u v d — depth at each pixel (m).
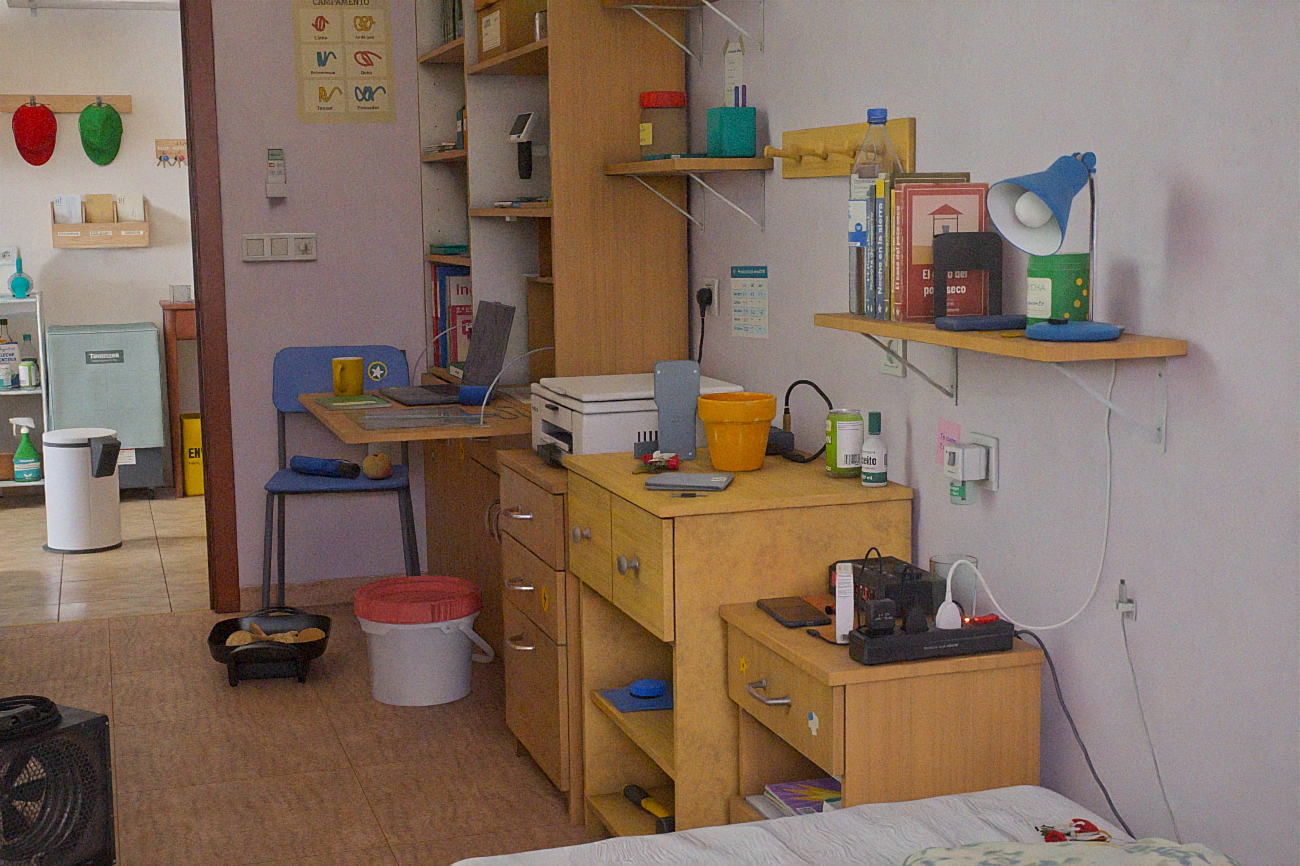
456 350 5.182
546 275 4.503
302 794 3.643
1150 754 2.266
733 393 3.142
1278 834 2.024
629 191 3.808
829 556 2.830
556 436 3.598
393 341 5.351
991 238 2.454
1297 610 1.969
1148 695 2.263
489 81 4.565
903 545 2.870
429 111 5.265
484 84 4.562
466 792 3.640
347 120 5.223
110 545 6.296
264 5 5.107
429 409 4.117
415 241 5.334
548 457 3.500
